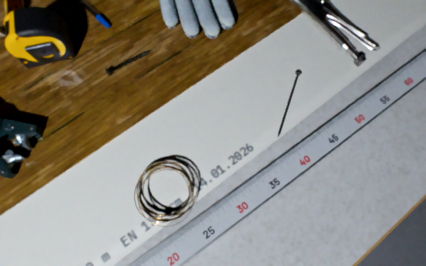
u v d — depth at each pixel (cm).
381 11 46.0
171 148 38.2
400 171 38.0
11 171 35.7
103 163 37.4
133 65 41.5
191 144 38.4
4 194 35.5
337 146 38.8
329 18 43.7
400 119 40.3
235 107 40.2
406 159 38.6
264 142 38.8
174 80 40.9
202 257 34.2
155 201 36.1
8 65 41.1
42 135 38.0
